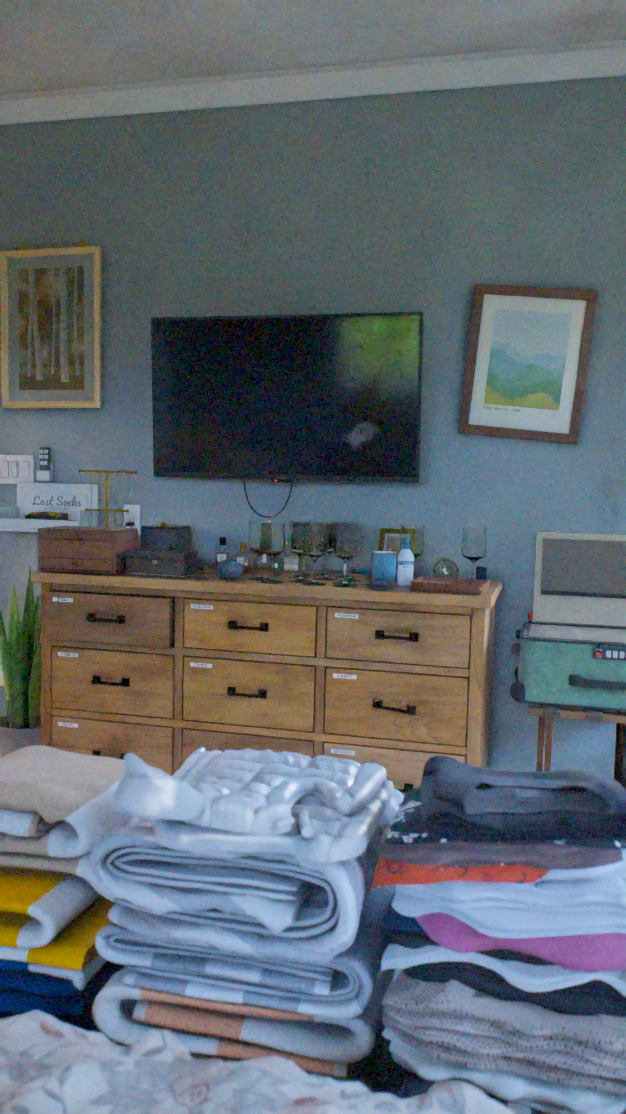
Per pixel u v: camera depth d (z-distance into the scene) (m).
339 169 3.304
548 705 2.840
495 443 3.241
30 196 3.611
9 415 3.706
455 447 3.276
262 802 0.982
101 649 3.150
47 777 1.278
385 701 2.903
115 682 3.092
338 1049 1.047
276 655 2.984
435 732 2.871
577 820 0.969
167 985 1.059
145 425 3.564
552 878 0.974
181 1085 0.775
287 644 2.969
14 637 3.550
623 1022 0.945
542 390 3.167
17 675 3.490
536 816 0.990
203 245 3.451
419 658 2.865
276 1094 0.758
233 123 3.387
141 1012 1.073
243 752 1.282
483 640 2.815
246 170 3.388
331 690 2.944
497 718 3.312
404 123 3.235
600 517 3.172
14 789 1.193
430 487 3.309
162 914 1.053
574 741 3.251
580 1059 0.941
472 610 2.817
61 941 1.125
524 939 0.957
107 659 3.133
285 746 2.997
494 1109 0.763
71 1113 0.724
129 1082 0.777
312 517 3.426
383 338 3.112
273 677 2.989
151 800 0.951
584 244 3.118
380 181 3.271
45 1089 0.740
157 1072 0.797
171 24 2.955
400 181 3.254
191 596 3.042
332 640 2.931
